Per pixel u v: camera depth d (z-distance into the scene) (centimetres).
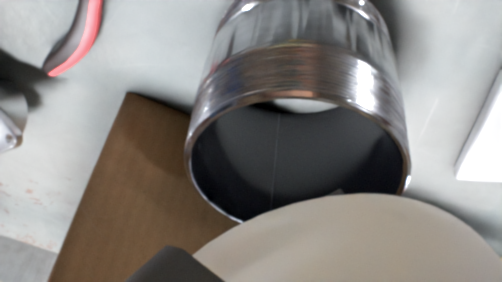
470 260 5.9
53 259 153.6
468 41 27.9
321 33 21.6
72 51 28.9
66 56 29.2
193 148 23.3
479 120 31.8
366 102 19.7
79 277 24.3
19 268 146.6
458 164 35.3
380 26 25.6
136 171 29.8
